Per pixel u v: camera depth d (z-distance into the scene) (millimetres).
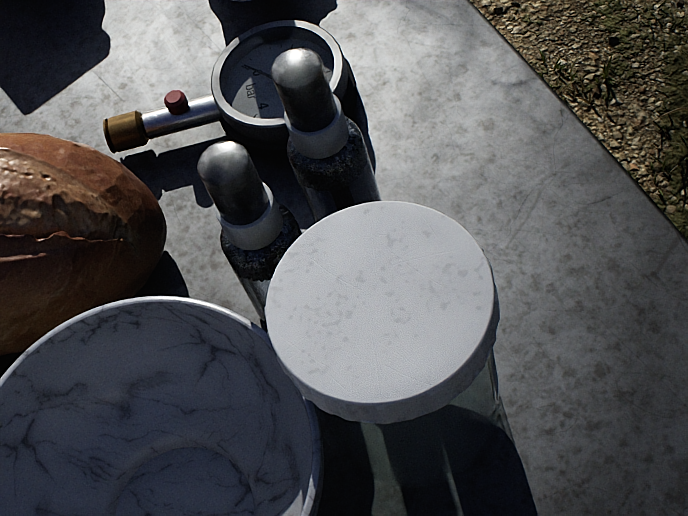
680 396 422
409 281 372
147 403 472
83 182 483
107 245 480
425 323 364
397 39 542
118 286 489
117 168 498
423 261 374
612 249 458
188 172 544
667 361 430
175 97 530
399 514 437
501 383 448
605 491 415
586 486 418
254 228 423
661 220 457
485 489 431
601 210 468
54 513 458
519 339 454
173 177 545
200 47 578
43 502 458
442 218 379
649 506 407
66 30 613
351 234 387
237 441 459
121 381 469
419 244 377
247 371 446
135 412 473
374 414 364
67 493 464
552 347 448
